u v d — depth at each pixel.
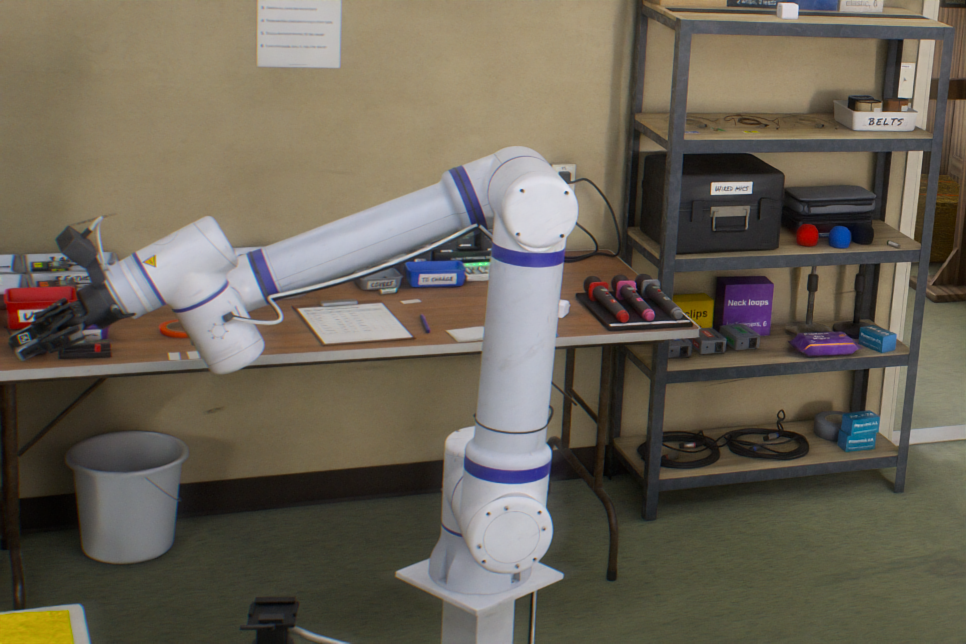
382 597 4.854
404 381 5.380
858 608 5.100
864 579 5.280
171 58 4.820
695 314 5.674
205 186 4.953
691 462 5.589
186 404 5.092
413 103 5.163
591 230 5.532
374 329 4.634
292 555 5.026
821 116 5.735
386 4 5.050
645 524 5.471
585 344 4.847
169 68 4.825
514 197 3.223
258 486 5.253
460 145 5.263
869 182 5.956
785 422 6.058
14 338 3.019
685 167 5.377
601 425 5.117
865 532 5.592
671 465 5.573
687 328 4.930
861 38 5.794
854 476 6.005
